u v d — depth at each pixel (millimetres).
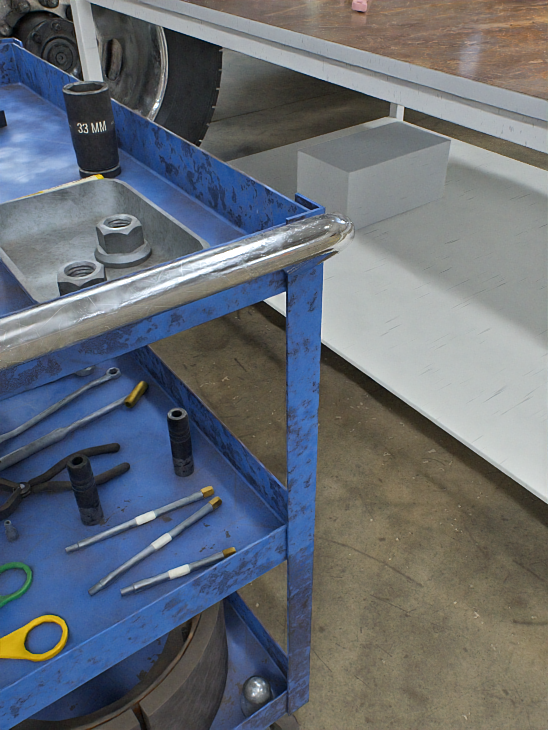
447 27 1138
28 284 481
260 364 1814
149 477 847
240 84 3930
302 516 715
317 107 3570
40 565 745
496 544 1340
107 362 1037
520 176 2212
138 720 813
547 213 1991
